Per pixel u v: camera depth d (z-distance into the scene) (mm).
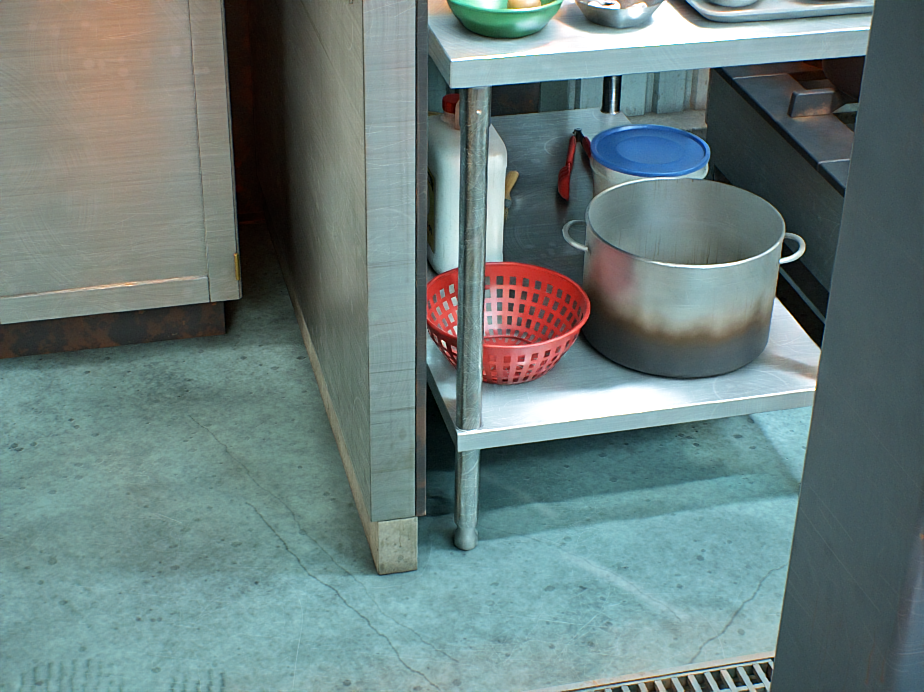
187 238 2815
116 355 2931
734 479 2633
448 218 2678
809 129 2834
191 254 2833
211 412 2777
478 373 2303
